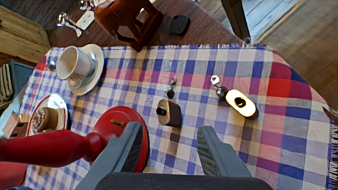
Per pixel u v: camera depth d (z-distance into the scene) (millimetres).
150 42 385
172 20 357
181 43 344
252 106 214
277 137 233
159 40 373
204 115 288
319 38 486
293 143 223
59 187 423
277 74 246
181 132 301
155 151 318
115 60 428
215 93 288
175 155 297
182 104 312
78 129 437
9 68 1501
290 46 515
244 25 493
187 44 337
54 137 242
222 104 278
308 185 208
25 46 1819
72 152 252
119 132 330
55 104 496
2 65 1617
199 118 291
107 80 425
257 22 1029
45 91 559
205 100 293
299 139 221
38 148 223
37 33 2141
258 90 256
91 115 425
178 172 288
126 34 431
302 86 232
